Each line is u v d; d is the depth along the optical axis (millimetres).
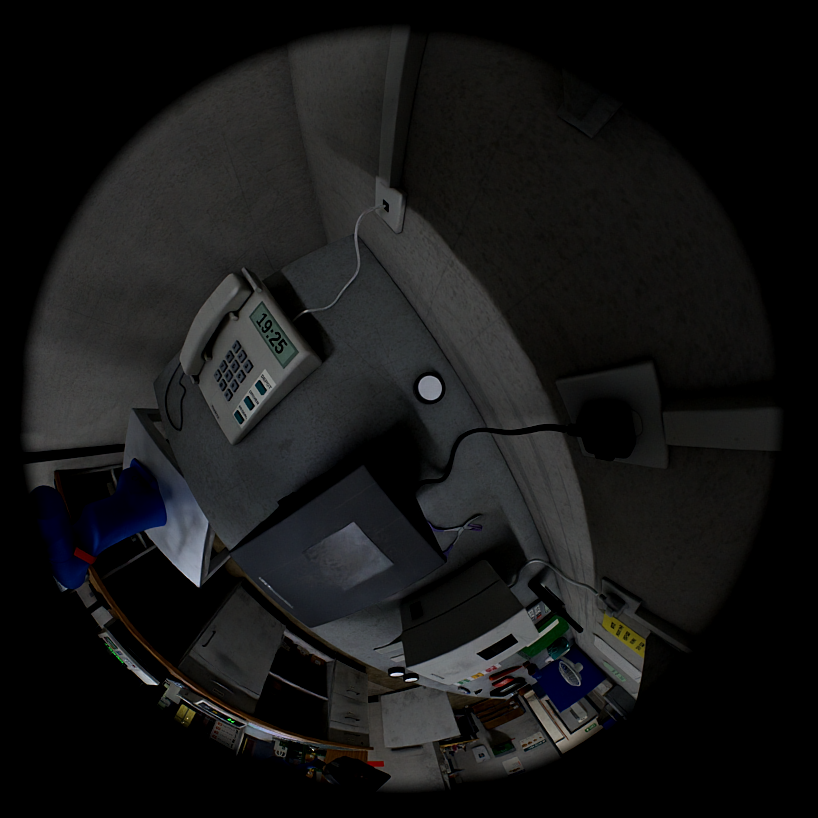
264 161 165
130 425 250
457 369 310
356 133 101
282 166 202
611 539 134
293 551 138
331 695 454
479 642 156
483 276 151
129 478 199
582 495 170
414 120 61
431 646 170
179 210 127
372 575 145
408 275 262
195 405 255
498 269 132
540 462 228
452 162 83
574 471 170
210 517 247
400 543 151
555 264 89
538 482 255
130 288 149
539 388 170
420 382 290
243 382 231
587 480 155
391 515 151
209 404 239
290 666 695
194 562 264
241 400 234
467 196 102
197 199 140
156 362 380
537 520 316
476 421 317
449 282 197
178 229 162
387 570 148
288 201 304
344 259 300
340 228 354
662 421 60
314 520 143
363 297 302
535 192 63
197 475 249
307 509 142
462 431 314
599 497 143
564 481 194
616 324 74
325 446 286
